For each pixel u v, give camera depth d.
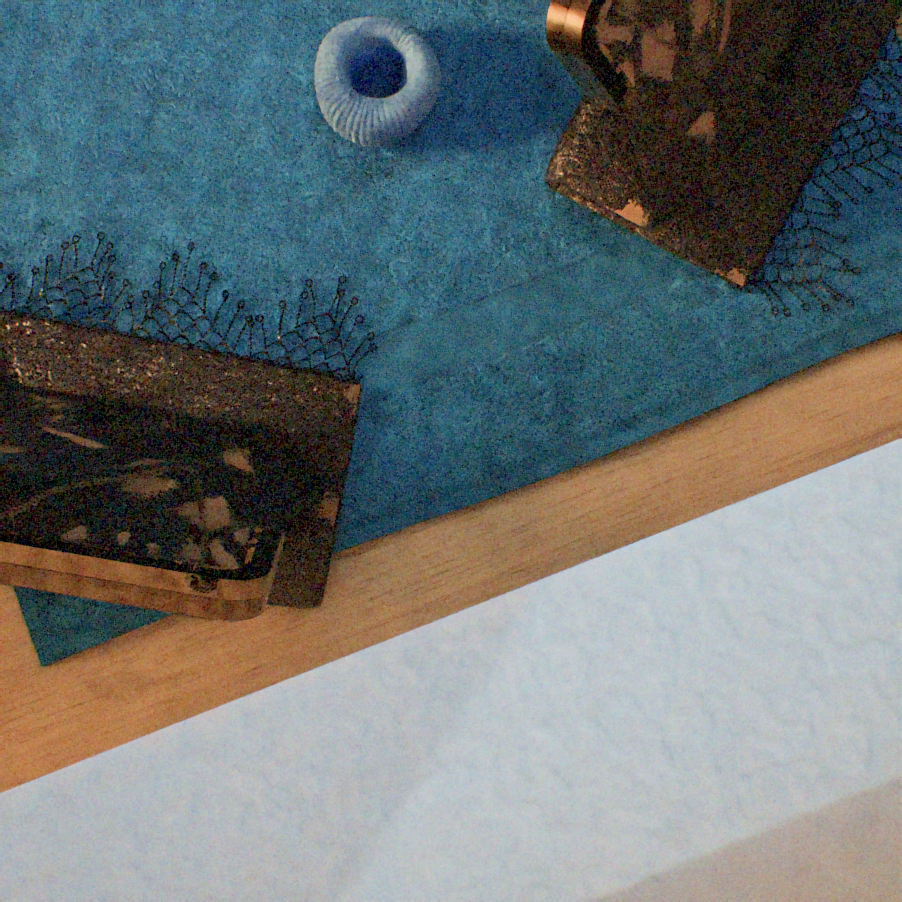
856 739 0.355
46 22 0.786
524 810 0.353
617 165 0.758
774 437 0.767
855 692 0.356
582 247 0.774
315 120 0.781
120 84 0.783
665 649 0.357
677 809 0.353
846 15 0.781
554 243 0.774
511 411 0.764
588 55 0.649
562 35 0.646
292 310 0.770
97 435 0.708
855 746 0.355
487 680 0.356
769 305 0.771
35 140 0.780
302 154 0.779
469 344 0.768
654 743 0.355
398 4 0.788
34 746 0.750
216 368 0.761
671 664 0.357
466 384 0.766
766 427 0.768
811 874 0.352
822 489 0.361
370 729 0.355
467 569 0.760
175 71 0.784
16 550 0.610
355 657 0.357
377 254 0.773
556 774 0.354
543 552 0.761
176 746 0.354
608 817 0.353
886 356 0.772
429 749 0.354
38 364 0.760
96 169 0.778
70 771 0.354
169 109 0.781
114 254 0.773
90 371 0.760
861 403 0.769
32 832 0.352
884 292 0.772
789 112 0.775
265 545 0.643
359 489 0.760
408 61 0.766
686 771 0.354
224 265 0.772
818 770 0.354
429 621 0.757
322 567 0.737
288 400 0.759
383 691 0.356
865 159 0.779
